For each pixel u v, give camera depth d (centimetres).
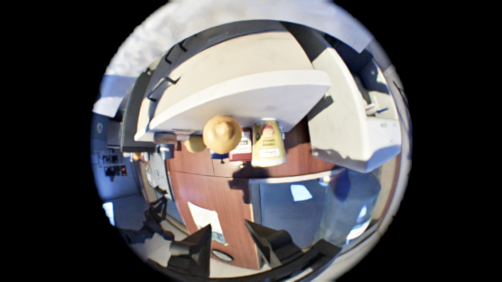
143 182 109.7
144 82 39.1
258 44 10.9
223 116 15.8
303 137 48.5
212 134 14.3
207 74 12.8
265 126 21.3
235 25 12.9
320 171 45.1
